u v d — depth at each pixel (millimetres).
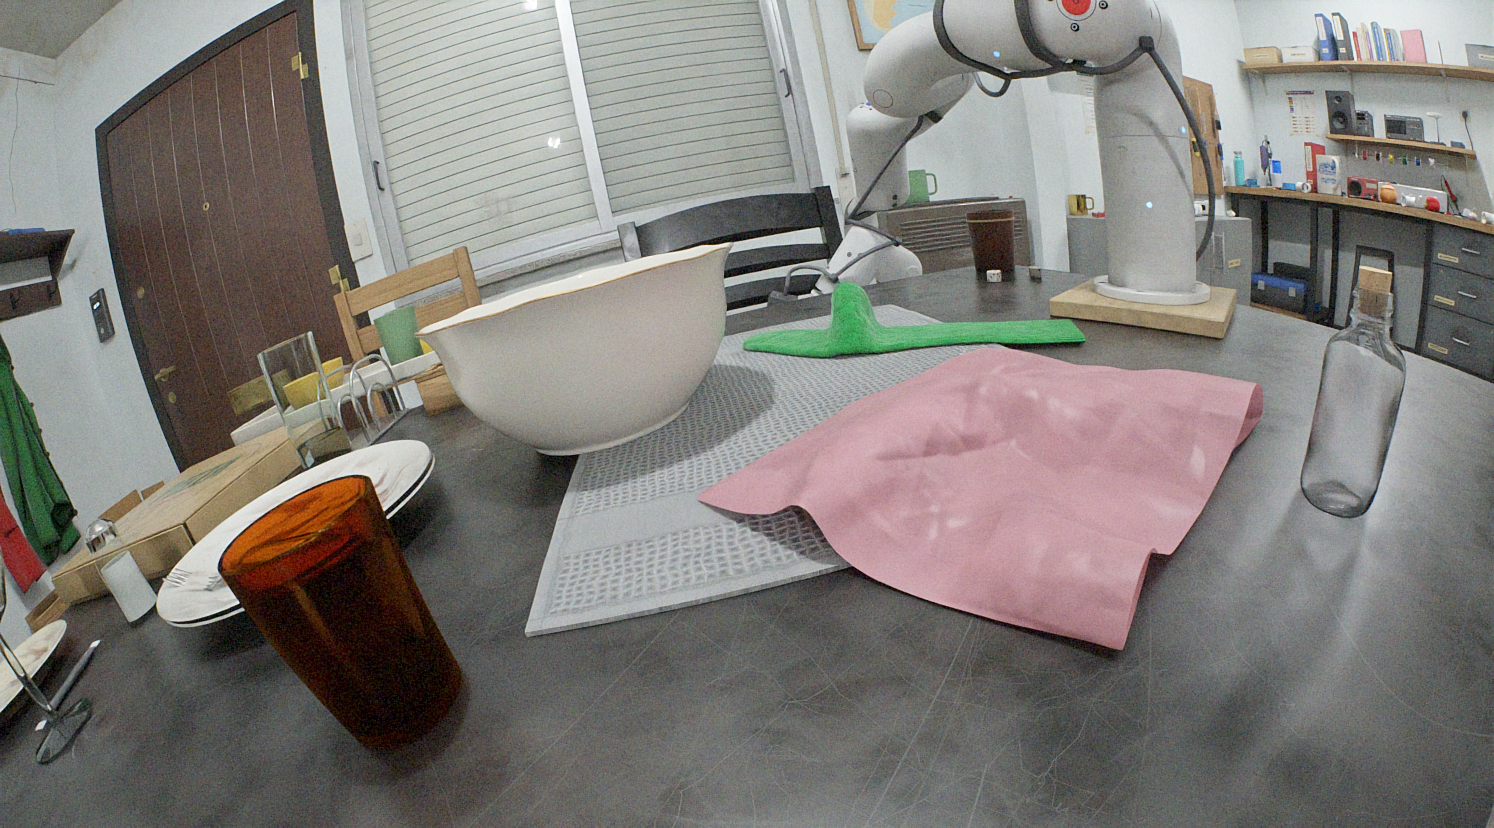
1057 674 129
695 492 264
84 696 138
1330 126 1487
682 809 115
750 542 219
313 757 130
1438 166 983
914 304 596
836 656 157
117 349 1001
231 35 820
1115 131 361
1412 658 71
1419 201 1054
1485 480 99
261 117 992
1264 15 1601
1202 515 168
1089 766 100
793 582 195
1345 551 120
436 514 308
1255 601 122
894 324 505
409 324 715
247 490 383
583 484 297
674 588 199
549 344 268
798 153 1604
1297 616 109
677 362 311
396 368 638
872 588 183
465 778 127
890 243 799
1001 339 391
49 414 726
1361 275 109
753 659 162
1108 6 259
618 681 162
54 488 662
